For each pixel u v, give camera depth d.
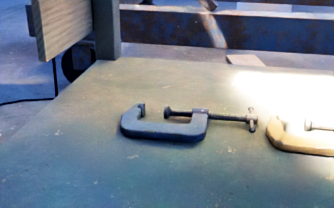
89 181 0.414
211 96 0.636
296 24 1.017
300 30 1.022
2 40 1.736
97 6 0.759
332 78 0.727
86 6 0.739
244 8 2.043
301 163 0.454
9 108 1.079
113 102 0.606
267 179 0.423
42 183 0.409
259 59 1.546
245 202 0.386
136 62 0.793
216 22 1.048
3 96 1.156
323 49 1.033
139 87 0.666
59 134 0.508
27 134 0.506
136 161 0.452
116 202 0.383
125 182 0.413
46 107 0.584
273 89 0.670
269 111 0.586
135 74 0.727
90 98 0.619
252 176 0.428
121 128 0.501
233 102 0.615
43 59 0.596
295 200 0.391
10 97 1.150
